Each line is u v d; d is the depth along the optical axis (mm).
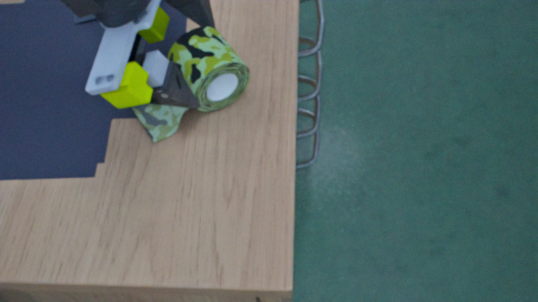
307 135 922
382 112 1233
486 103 1226
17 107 511
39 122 500
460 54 1305
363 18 1388
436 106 1231
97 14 396
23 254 433
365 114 1233
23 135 494
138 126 491
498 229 1069
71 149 482
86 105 507
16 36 560
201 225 436
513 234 1062
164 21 407
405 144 1185
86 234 438
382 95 1257
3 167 477
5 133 496
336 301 1017
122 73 382
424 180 1136
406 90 1260
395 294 1017
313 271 1051
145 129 488
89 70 529
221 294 421
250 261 417
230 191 450
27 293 489
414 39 1339
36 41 555
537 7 1367
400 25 1366
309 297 1025
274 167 459
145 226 439
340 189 1139
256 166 461
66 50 545
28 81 527
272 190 448
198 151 472
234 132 480
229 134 480
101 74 386
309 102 1261
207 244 427
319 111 944
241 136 478
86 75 526
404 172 1149
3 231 445
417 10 1389
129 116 497
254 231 430
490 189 1115
